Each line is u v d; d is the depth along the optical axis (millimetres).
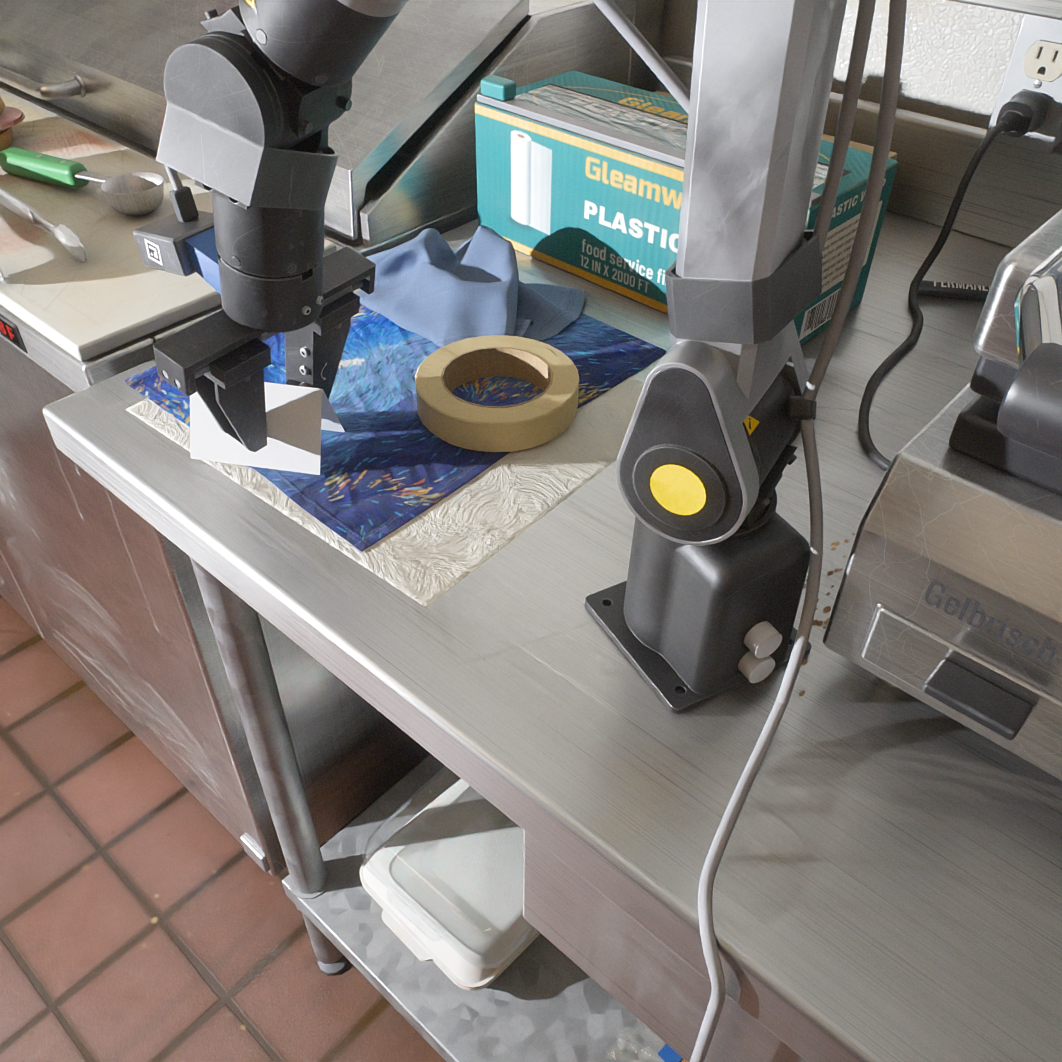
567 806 436
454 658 502
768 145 328
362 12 390
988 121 869
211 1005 1245
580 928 517
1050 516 377
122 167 965
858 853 420
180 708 1103
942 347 746
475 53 867
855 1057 361
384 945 1085
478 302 733
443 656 503
